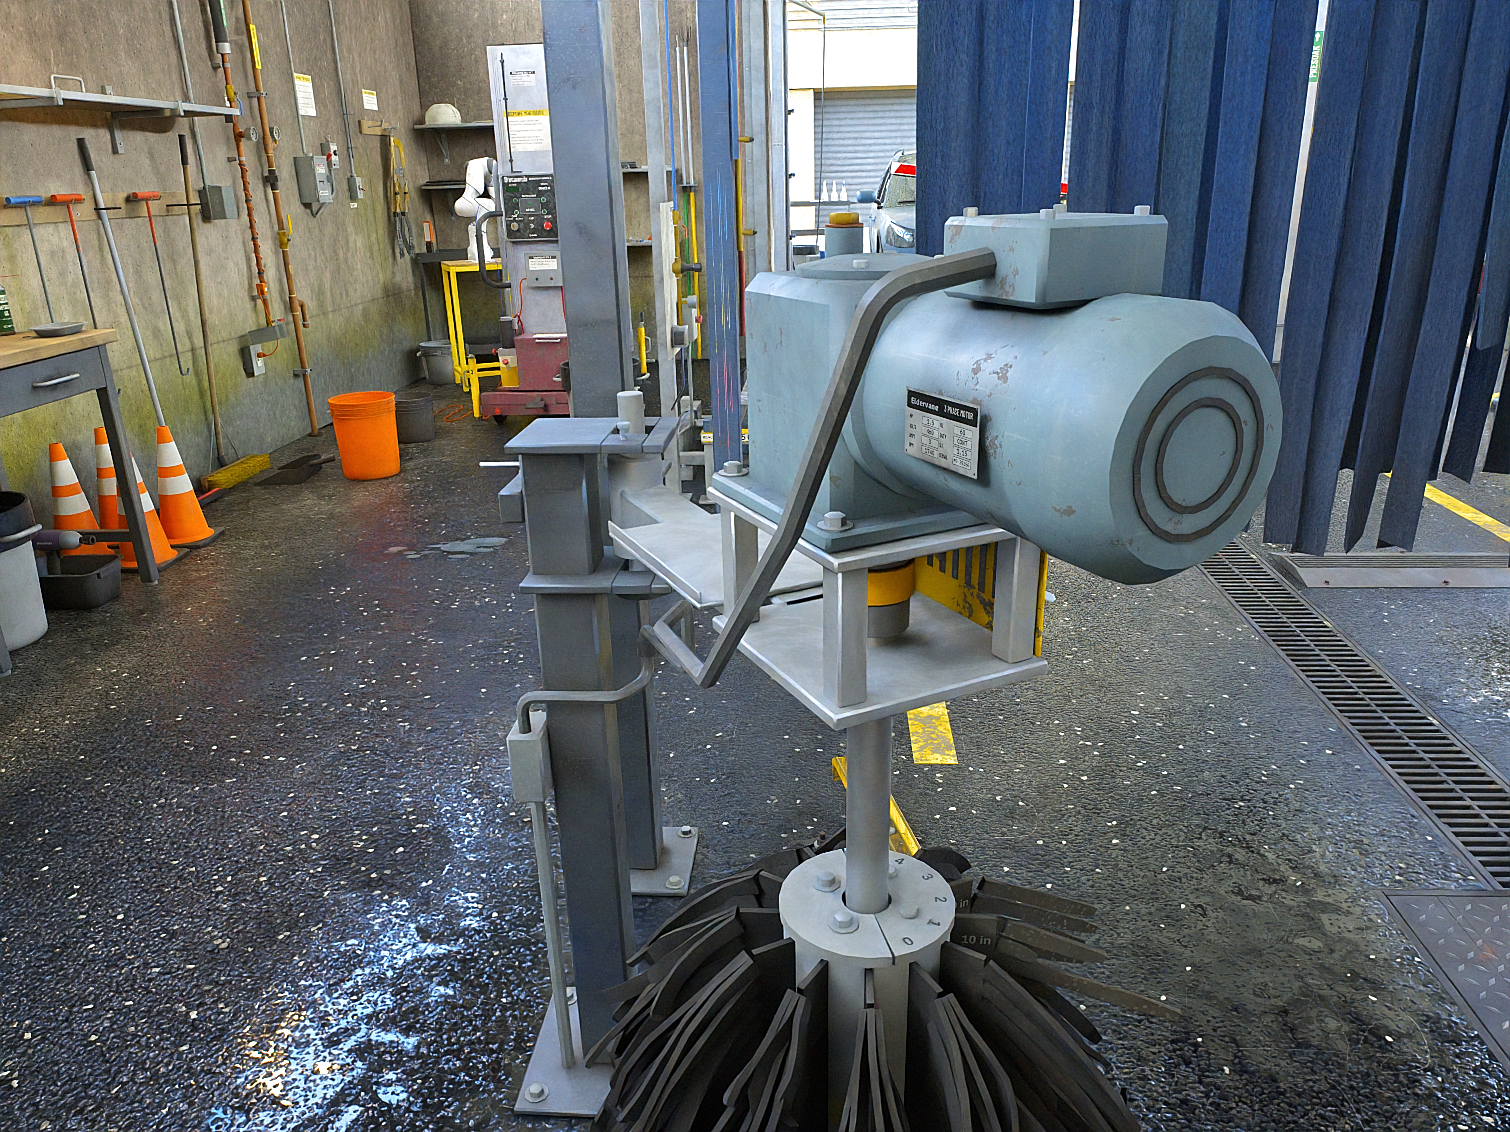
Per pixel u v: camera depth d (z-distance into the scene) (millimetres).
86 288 4048
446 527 4268
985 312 608
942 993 871
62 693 2921
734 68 3462
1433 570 3465
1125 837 2166
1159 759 2449
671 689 2856
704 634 3196
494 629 3273
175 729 2708
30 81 3839
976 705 2724
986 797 2321
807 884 980
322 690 2902
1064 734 2571
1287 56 1407
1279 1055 1616
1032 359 546
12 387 3043
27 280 3843
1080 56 1426
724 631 795
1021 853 2126
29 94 3448
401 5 7229
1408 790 2294
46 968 1867
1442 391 1535
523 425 6043
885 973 896
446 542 4087
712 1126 935
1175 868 2064
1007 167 1483
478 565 3829
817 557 721
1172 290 1525
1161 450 519
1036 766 2436
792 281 745
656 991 980
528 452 1250
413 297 7492
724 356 3803
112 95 4262
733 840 2195
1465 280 1483
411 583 3673
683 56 7357
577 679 1391
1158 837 2162
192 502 4123
